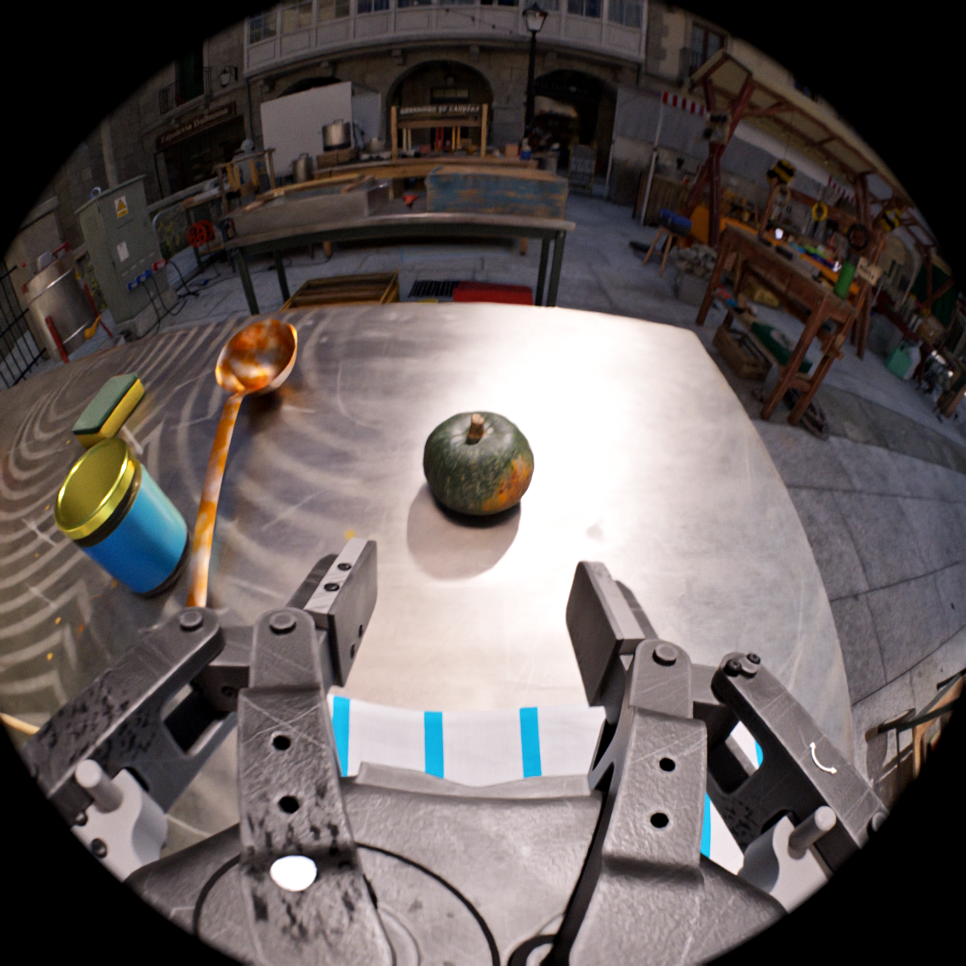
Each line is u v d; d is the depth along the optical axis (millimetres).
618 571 236
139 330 2166
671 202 4040
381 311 436
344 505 261
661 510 266
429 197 1145
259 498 262
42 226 1221
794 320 2892
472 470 223
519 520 258
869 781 549
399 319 422
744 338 2083
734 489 281
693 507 269
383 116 5988
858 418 1890
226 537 240
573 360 378
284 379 318
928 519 1314
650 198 4059
